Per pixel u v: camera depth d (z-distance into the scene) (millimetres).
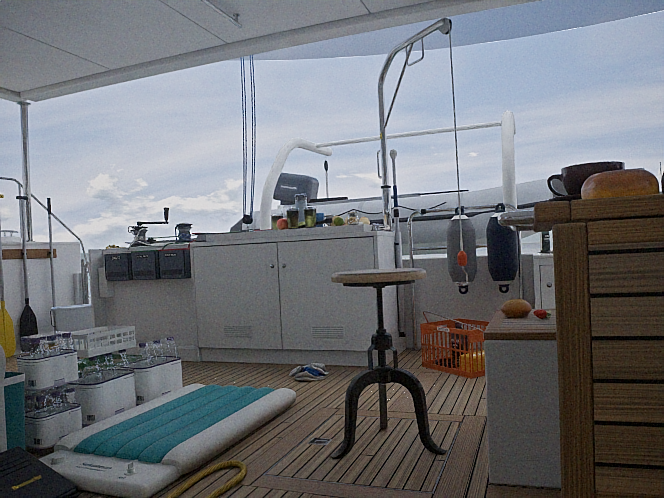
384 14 3176
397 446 1853
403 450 1813
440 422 2084
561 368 653
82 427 2054
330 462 1741
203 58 3667
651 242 615
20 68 3723
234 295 3454
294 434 2033
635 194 708
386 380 1842
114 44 3433
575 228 644
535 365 1463
